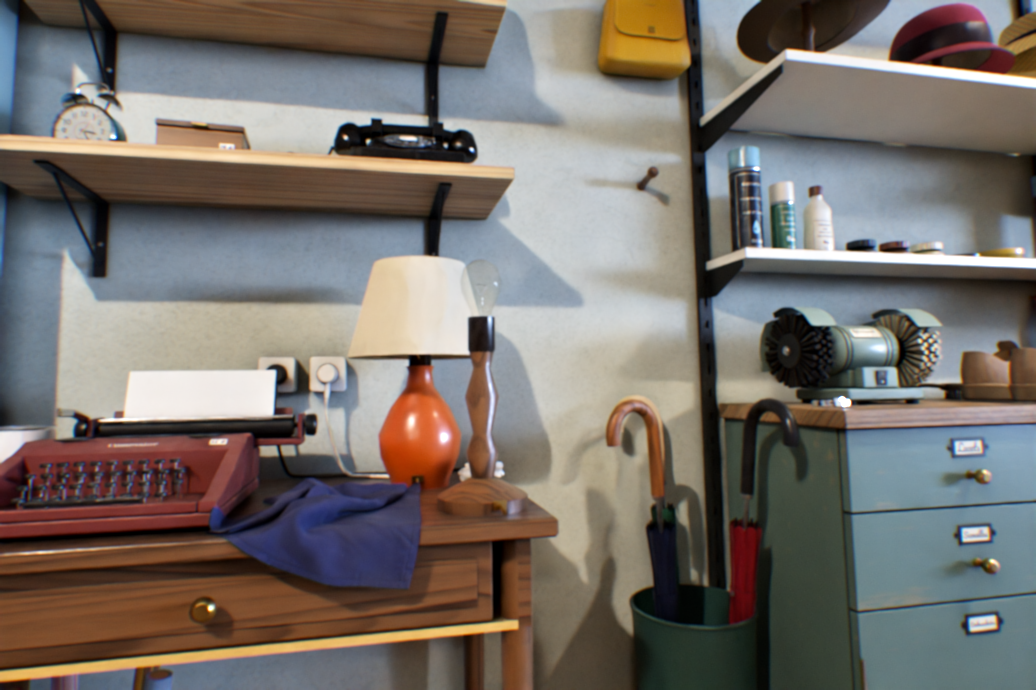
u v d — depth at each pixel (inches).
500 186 41.92
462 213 48.46
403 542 28.62
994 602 39.84
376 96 49.43
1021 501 41.08
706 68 56.23
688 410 52.71
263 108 47.45
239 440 34.96
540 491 49.31
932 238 59.90
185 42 46.67
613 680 49.17
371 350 37.67
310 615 28.50
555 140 52.39
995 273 56.82
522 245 50.89
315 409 46.23
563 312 51.12
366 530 28.45
